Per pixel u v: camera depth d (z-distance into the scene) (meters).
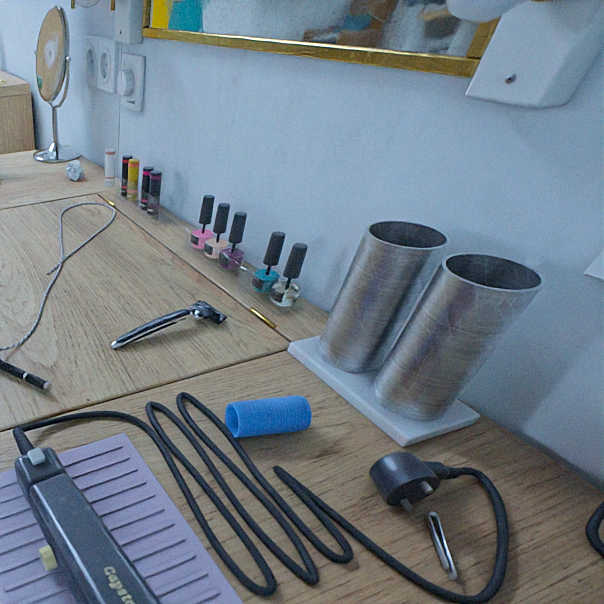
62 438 0.400
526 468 0.357
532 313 0.360
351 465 0.366
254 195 0.606
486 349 0.331
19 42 1.306
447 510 0.332
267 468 0.367
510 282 0.333
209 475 0.364
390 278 0.368
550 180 0.329
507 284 0.335
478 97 0.332
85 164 1.012
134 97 0.800
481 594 0.280
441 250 0.351
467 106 0.363
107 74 0.863
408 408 0.379
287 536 0.322
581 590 0.286
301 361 0.463
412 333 0.356
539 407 0.373
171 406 0.425
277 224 0.583
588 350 0.335
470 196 0.378
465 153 0.373
